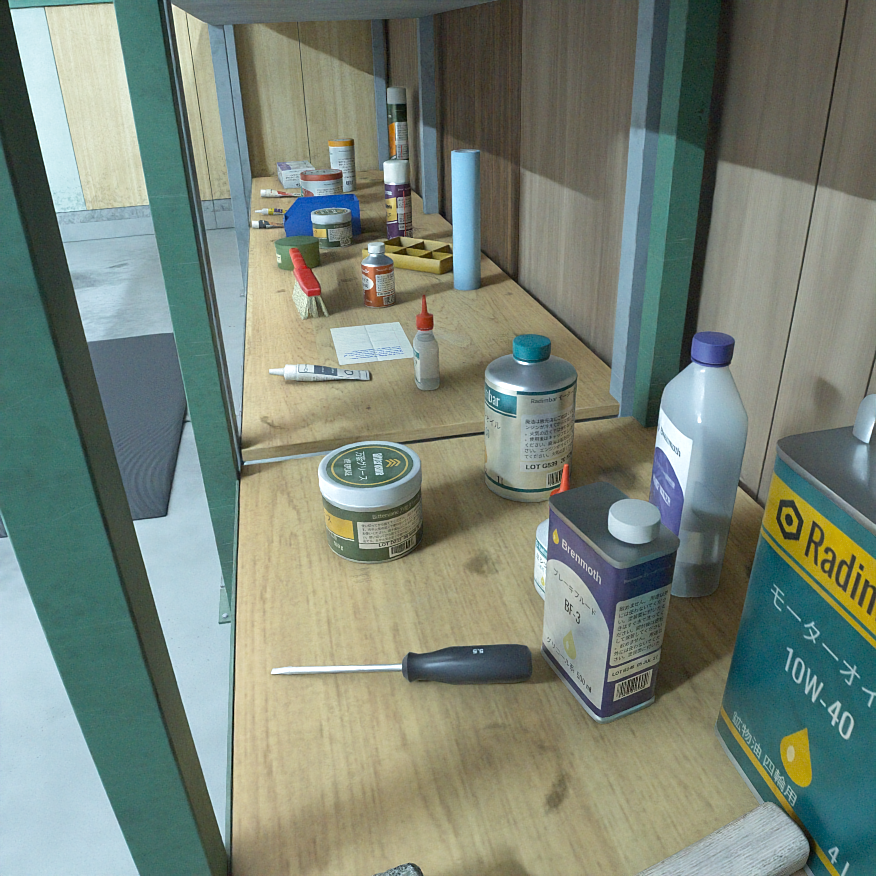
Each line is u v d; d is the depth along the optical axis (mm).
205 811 418
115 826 700
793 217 729
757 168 774
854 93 626
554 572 567
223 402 836
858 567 374
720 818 481
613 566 490
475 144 1833
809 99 682
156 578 1041
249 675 607
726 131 818
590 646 539
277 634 650
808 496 406
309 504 834
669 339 924
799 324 742
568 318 1369
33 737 796
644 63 851
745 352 840
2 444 276
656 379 947
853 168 640
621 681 540
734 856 422
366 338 1297
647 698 564
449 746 541
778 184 744
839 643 395
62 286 278
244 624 662
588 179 1202
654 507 503
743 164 796
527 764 525
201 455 859
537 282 1512
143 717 351
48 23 2616
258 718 567
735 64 784
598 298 1225
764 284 789
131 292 2299
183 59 2770
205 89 2834
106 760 358
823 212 686
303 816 492
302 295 1435
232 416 926
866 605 371
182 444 1396
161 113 691
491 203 1763
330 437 975
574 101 1214
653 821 482
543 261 1461
